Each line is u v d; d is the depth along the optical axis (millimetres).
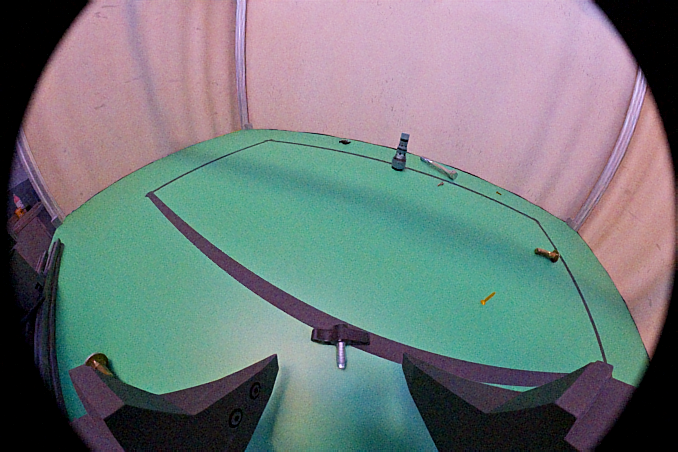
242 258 147
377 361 93
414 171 369
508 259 172
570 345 68
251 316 108
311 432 56
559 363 60
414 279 147
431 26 257
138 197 208
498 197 340
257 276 134
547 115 230
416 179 332
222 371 74
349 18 309
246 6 326
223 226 176
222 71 455
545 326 94
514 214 282
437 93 366
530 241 210
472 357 89
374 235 188
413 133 470
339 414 66
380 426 60
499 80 263
